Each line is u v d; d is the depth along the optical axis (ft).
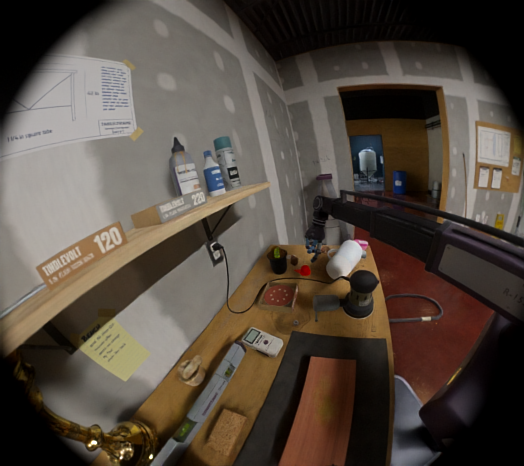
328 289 1.996
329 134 5.681
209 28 1.306
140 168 1.112
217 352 1.440
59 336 0.420
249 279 2.614
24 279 0.289
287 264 2.785
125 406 0.655
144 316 1.133
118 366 0.771
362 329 1.301
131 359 0.903
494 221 2.688
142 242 0.585
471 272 0.378
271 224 3.807
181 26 0.885
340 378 0.878
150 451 0.350
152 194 1.260
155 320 1.230
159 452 0.353
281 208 4.467
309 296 1.975
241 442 0.577
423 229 0.705
